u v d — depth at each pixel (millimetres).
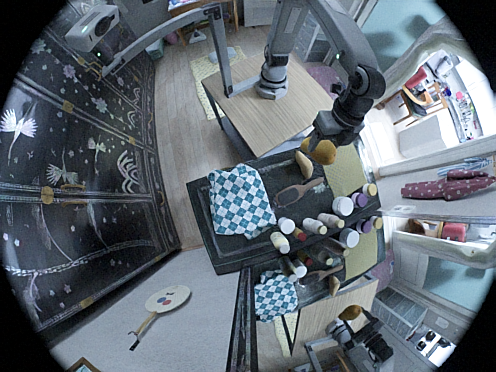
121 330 193
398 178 948
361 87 149
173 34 1292
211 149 1338
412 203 436
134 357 109
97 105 486
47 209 170
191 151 1337
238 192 574
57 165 241
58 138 236
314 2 111
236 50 1421
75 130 341
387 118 1386
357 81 147
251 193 588
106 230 484
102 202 506
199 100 1379
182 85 1398
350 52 128
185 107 1373
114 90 633
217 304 372
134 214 746
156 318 296
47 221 160
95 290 275
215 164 1328
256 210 592
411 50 299
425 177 571
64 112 245
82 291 208
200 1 773
